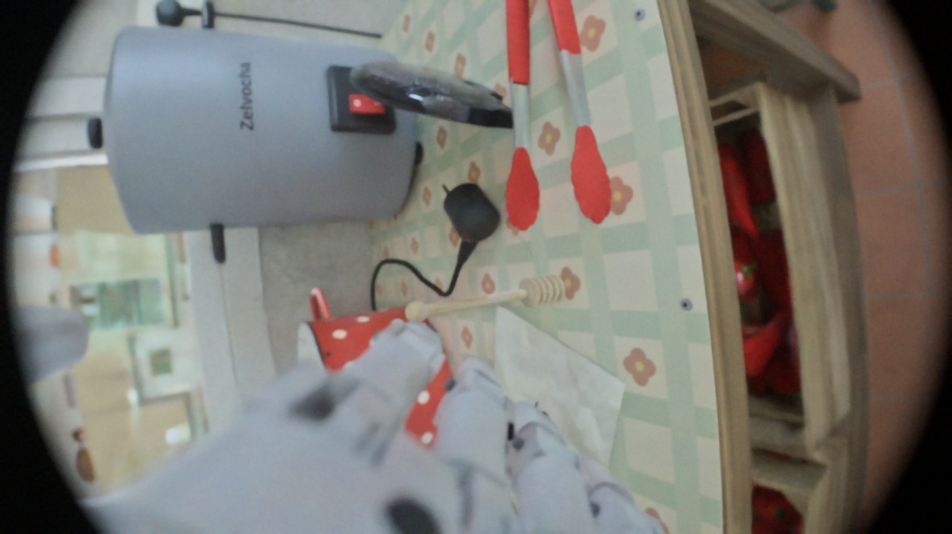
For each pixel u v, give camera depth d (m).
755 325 0.651
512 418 0.088
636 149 0.222
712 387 0.196
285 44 0.370
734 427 0.199
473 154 0.359
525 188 0.285
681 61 0.201
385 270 0.577
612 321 0.247
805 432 0.491
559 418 0.290
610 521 0.079
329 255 0.611
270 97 0.340
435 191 0.426
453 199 0.326
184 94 0.304
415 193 0.468
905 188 0.639
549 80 0.272
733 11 0.382
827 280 0.559
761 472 0.561
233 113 0.325
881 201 0.677
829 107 0.588
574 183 0.223
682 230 0.204
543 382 0.304
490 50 0.323
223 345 0.544
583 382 0.268
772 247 0.605
